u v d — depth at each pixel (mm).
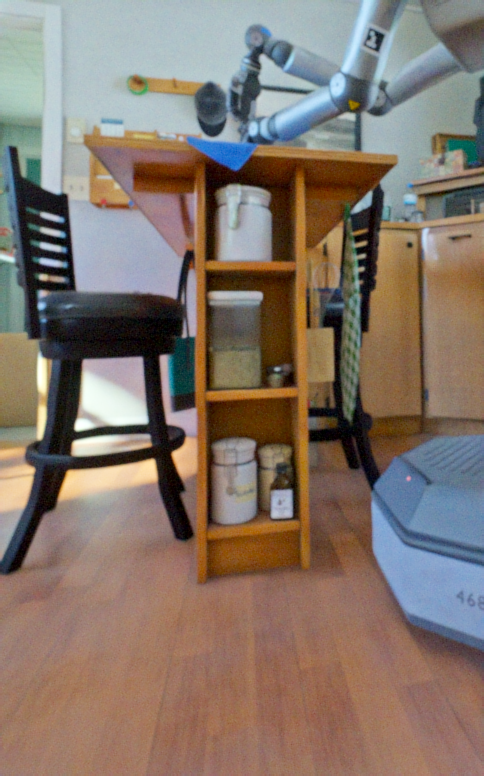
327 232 1825
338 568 1026
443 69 1250
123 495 1502
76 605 910
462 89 2792
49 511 1377
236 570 1012
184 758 587
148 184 1108
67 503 1442
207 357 1084
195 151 954
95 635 820
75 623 855
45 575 1024
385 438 2210
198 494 979
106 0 2359
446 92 2766
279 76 2541
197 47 2449
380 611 869
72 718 652
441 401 2178
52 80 2267
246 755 588
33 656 775
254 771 568
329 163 1050
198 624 841
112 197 2204
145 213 1466
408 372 2223
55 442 1132
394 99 1291
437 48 1243
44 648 793
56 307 1120
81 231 2273
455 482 809
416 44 2739
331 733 615
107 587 969
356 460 1724
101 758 592
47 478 1111
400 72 1269
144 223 2341
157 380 1240
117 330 1148
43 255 1353
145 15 2398
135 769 576
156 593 942
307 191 1195
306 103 1075
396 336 2219
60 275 1411
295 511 1082
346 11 2651
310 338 1117
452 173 2483
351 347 1221
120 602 915
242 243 1032
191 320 2367
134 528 1251
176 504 1190
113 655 769
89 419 2230
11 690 707
